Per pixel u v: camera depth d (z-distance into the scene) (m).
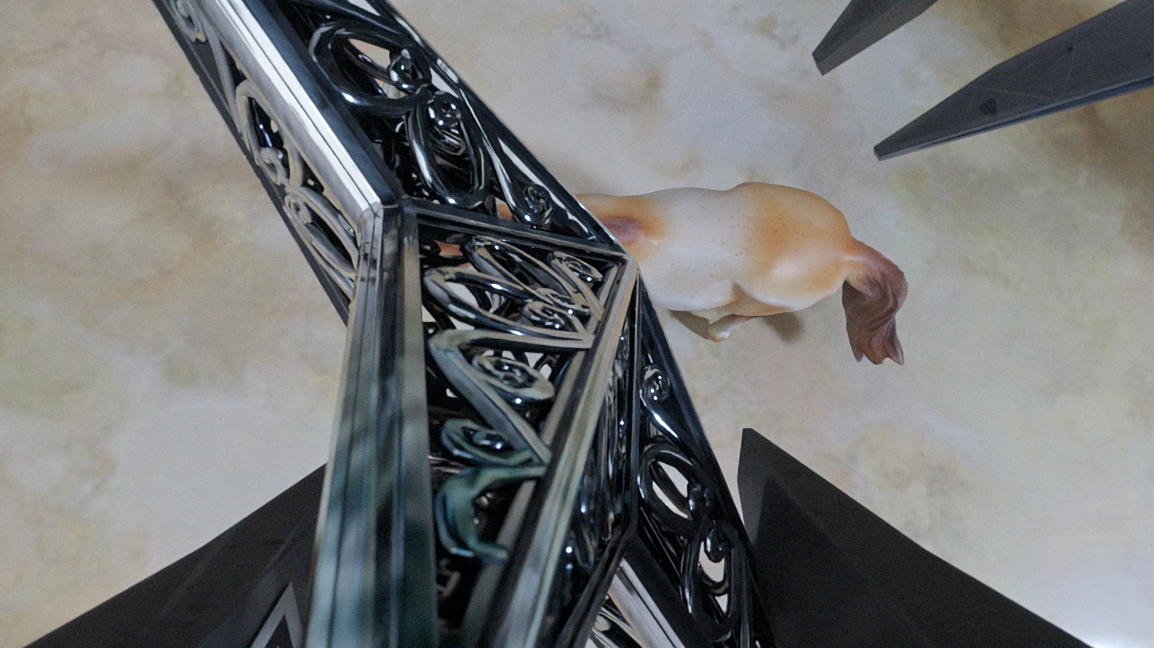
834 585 0.091
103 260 0.411
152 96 0.430
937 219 0.435
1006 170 0.442
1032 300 0.428
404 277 0.069
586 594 0.062
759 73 0.448
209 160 0.424
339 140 0.085
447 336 0.063
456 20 0.447
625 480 0.099
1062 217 0.438
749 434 0.121
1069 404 0.417
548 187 0.113
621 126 0.438
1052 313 0.427
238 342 0.406
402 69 0.098
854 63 0.452
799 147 0.440
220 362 0.403
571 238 0.111
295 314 0.410
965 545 0.401
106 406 0.397
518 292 0.083
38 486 0.388
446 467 0.100
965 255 0.431
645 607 0.096
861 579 0.084
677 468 0.112
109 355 0.402
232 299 0.410
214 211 0.419
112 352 0.402
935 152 0.443
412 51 0.101
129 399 0.398
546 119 0.437
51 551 0.382
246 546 0.088
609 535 0.078
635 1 0.454
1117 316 0.428
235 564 0.085
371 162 0.087
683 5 0.454
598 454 0.072
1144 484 0.410
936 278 0.428
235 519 0.388
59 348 0.401
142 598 0.079
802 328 0.419
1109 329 0.426
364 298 0.066
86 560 0.382
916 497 0.404
